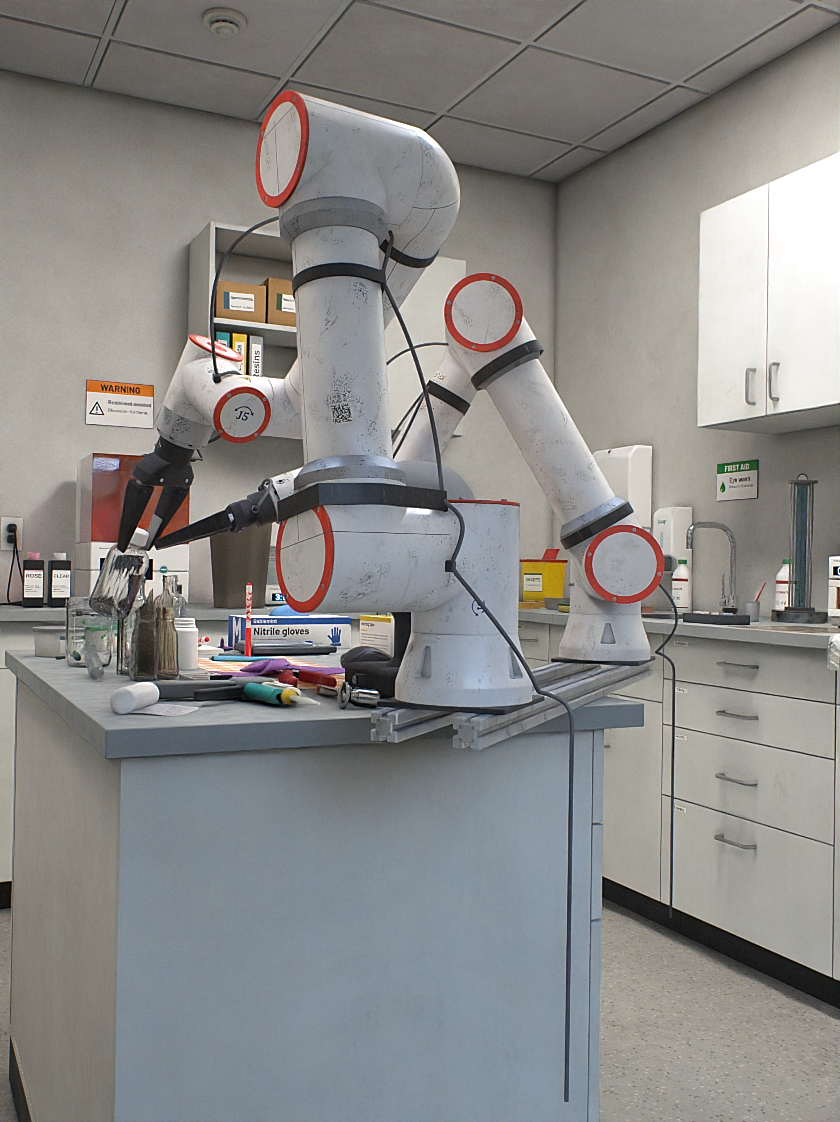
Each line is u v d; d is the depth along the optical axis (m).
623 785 3.243
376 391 1.087
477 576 1.115
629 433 4.243
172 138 4.002
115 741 1.151
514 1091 1.392
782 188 3.088
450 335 1.604
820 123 3.391
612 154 4.381
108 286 3.898
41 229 3.797
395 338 4.044
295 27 3.406
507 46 3.508
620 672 1.619
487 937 1.375
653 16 3.305
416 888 1.331
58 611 3.203
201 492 4.046
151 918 1.188
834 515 3.310
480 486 4.575
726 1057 2.317
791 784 2.640
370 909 1.303
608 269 4.390
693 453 3.901
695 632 2.906
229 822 1.227
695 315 3.905
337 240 1.093
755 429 3.422
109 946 1.223
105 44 3.552
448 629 1.118
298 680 1.672
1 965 2.781
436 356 4.120
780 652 2.681
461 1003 1.358
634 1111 2.078
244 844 1.234
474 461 4.563
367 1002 1.301
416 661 1.131
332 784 1.282
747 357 3.202
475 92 3.849
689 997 2.644
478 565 1.112
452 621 1.117
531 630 3.727
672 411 4.011
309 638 2.334
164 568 3.561
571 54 3.569
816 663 2.576
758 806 2.739
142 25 3.409
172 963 1.198
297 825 1.263
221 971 1.222
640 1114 2.067
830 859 2.526
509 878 1.389
